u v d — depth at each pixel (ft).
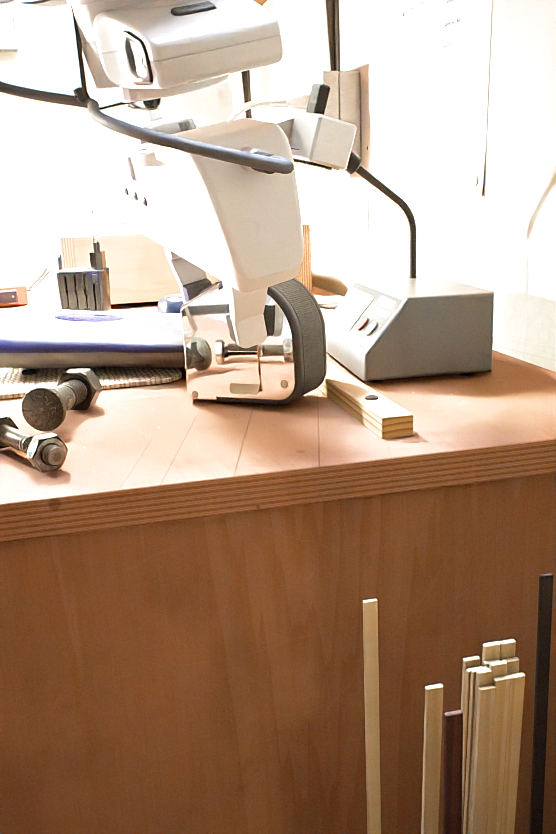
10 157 5.025
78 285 2.831
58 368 2.054
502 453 1.356
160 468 1.307
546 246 1.902
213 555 1.335
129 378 1.906
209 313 1.635
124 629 1.332
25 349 1.892
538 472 1.382
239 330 1.524
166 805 1.436
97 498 1.215
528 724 1.579
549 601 1.244
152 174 1.603
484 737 1.011
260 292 1.478
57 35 4.916
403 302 1.751
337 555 1.389
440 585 1.452
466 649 1.500
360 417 1.509
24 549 1.259
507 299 2.101
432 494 1.402
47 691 1.328
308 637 1.416
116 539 1.290
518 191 1.997
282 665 1.418
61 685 1.331
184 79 1.210
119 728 1.376
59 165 5.101
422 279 2.064
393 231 2.808
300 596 1.392
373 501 1.379
